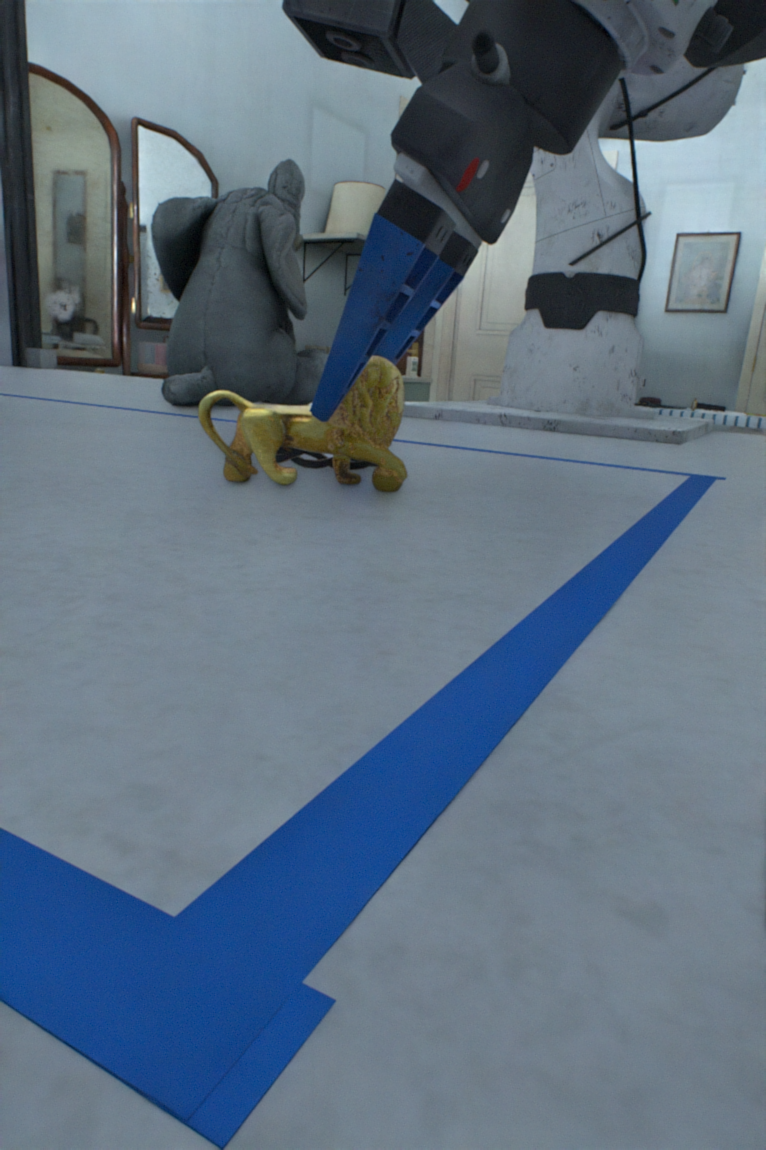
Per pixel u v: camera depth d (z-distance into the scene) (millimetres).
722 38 248
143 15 2286
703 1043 61
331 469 367
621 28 241
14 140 1312
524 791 96
